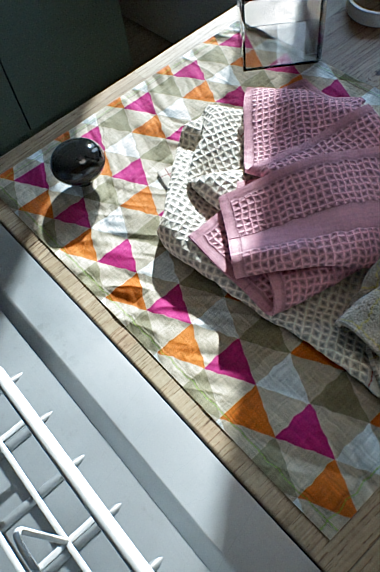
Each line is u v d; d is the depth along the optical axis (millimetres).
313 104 432
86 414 379
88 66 1792
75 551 309
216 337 391
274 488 331
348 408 350
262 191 404
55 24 1621
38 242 464
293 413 353
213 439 352
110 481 353
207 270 401
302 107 436
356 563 303
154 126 525
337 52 551
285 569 306
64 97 1802
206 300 409
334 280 380
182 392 372
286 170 398
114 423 366
